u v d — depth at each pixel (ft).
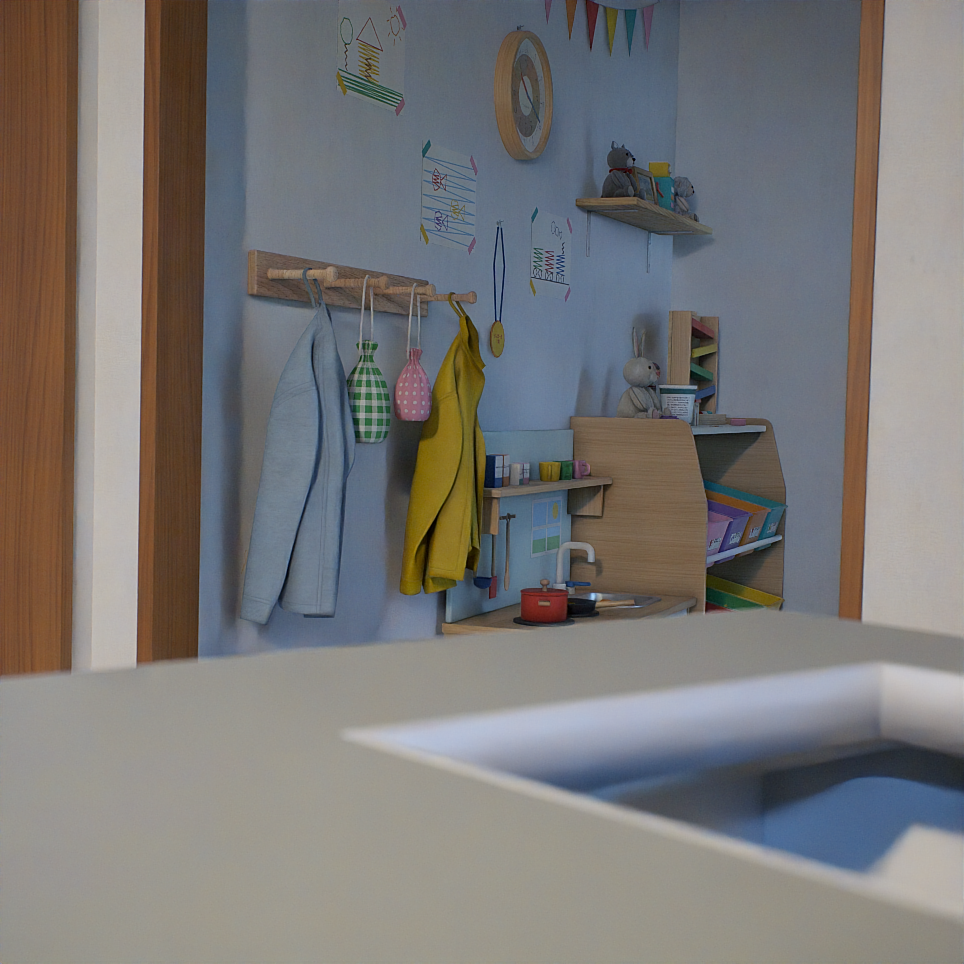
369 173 10.222
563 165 13.439
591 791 2.102
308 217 9.526
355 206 10.065
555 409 13.505
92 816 1.375
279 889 1.185
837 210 15.848
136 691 1.944
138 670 2.089
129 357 7.630
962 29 6.237
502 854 1.289
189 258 7.765
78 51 7.490
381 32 10.284
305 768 1.567
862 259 6.374
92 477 7.713
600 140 14.270
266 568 8.782
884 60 6.344
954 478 6.306
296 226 9.401
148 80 7.506
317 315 8.853
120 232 7.622
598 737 1.938
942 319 6.301
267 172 9.078
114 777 1.514
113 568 7.704
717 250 16.287
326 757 1.616
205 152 7.857
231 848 1.288
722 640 2.476
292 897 1.167
